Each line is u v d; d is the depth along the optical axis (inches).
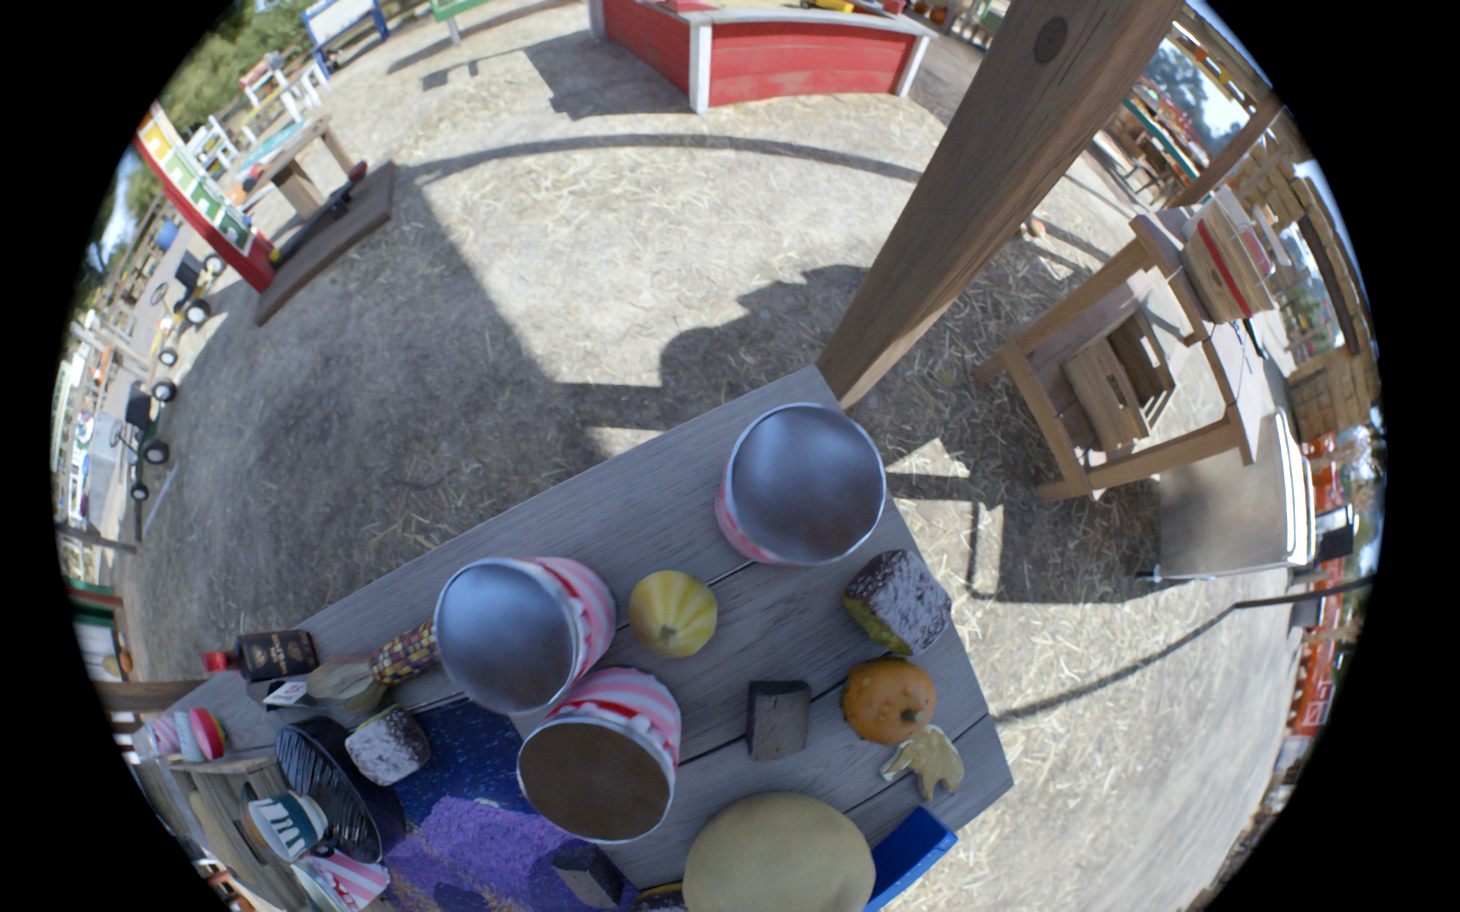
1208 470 29.30
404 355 44.57
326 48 70.82
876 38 49.70
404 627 12.60
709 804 11.74
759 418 9.70
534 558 10.22
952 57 84.24
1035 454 45.66
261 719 9.64
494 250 49.04
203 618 29.78
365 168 45.07
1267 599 28.38
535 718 12.23
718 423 15.27
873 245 52.03
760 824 8.97
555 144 55.55
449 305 46.60
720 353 46.27
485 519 40.37
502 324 46.09
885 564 12.23
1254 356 16.11
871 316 23.06
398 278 47.68
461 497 40.75
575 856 10.26
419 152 56.29
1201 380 55.14
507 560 8.61
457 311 46.39
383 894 7.55
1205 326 14.52
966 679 13.24
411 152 56.48
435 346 45.04
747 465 9.42
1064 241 58.38
